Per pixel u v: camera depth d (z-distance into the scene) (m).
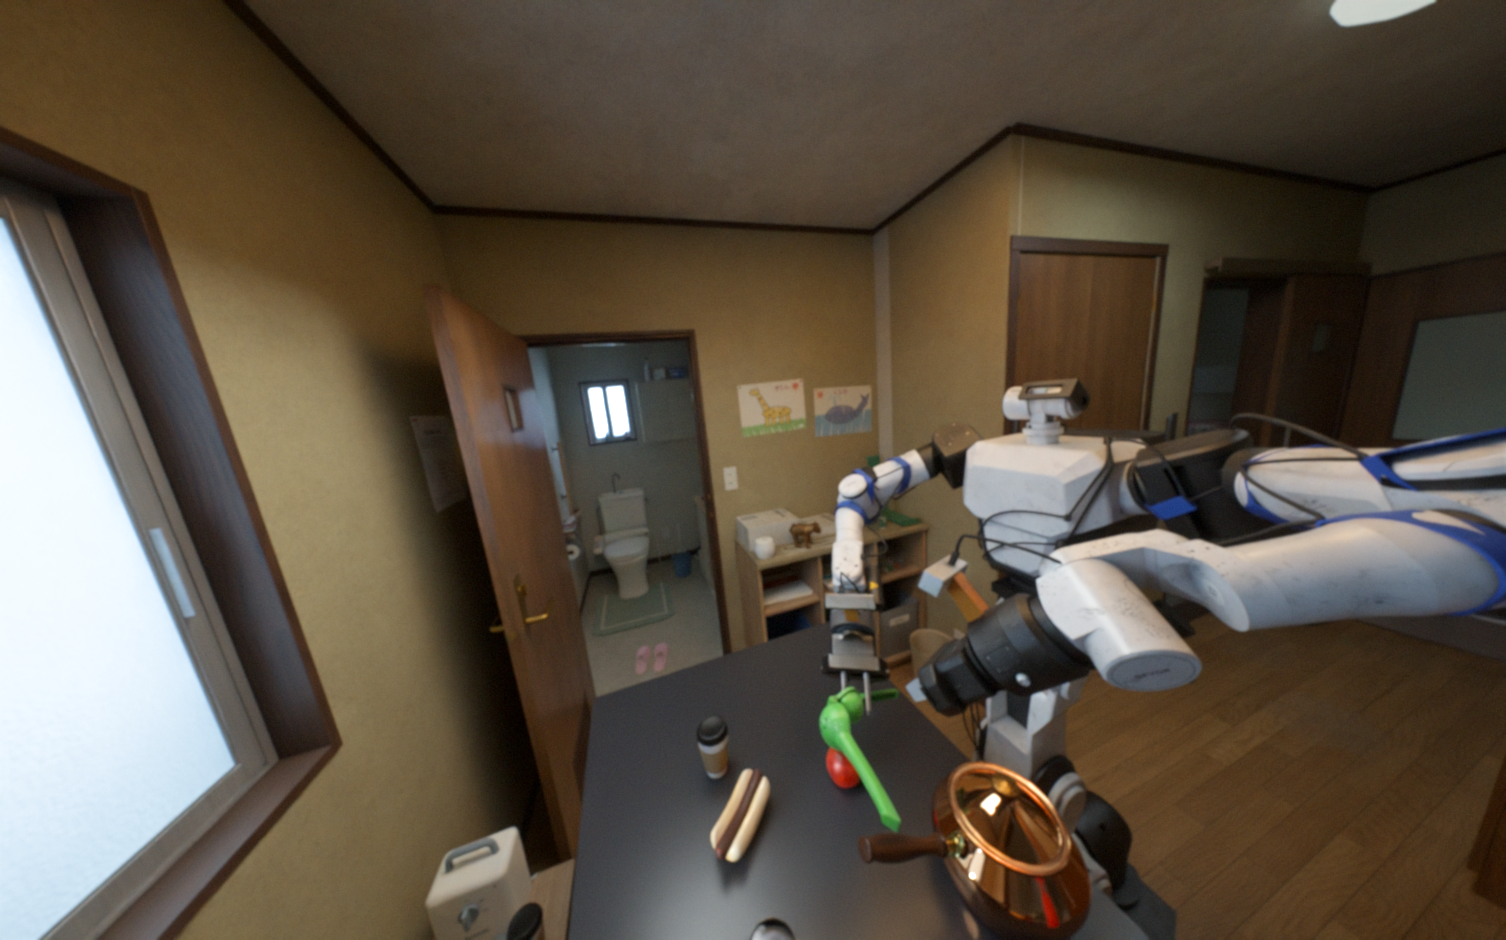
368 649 0.777
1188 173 1.563
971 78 1.033
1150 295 1.604
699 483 3.721
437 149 1.101
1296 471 0.391
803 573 1.905
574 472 3.337
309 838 0.601
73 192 0.470
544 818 1.417
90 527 0.464
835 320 1.970
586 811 0.701
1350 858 1.089
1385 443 2.144
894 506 2.124
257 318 0.646
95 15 0.488
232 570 0.580
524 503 1.200
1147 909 0.915
